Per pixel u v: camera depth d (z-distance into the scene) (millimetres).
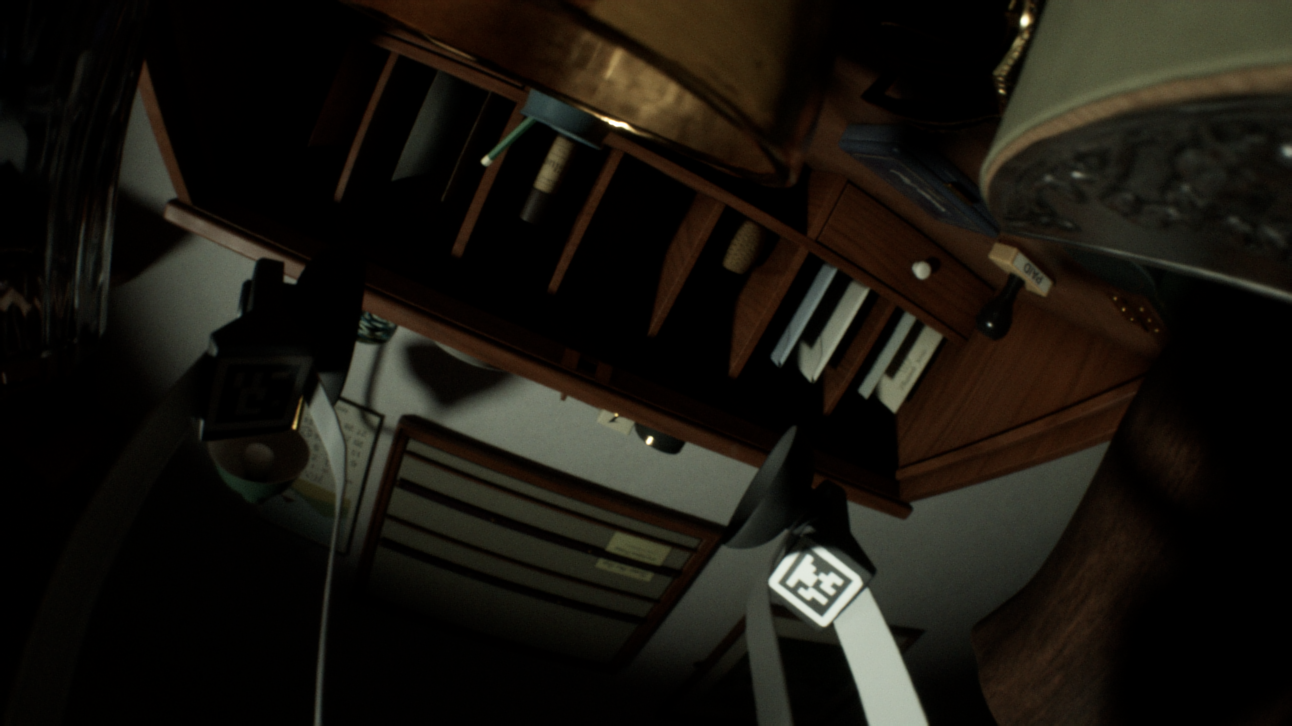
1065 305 369
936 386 563
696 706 1045
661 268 547
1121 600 98
